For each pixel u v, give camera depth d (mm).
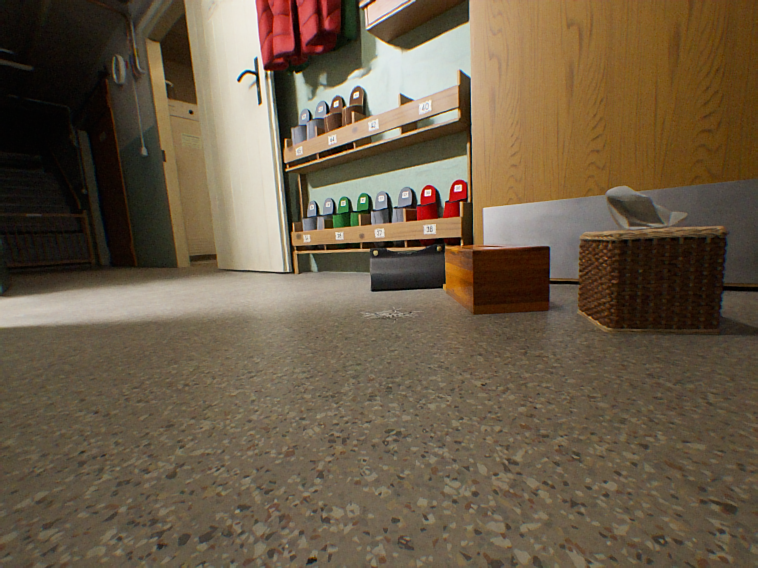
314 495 216
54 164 6368
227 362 475
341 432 285
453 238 1207
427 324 614
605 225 866
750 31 668
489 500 203
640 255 480
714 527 177
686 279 470
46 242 5279
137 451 275
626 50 791
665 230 473
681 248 465
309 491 219
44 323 836
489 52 986
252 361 473
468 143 1154
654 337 474
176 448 276
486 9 974
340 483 225
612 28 801
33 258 4812
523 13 915
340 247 1593
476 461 239
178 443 283
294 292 1113
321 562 170
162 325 735
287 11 1439
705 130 727
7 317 956
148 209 3414
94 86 3989
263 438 283
